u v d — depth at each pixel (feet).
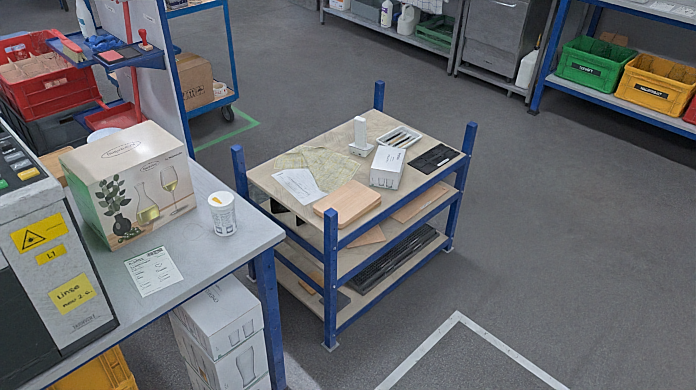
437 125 11.577
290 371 6.597
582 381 6.596
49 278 3.122
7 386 3.266
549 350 6.952
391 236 6.748
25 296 3.061
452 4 15.130
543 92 13.009
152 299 3.995
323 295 6.380
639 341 7.107
